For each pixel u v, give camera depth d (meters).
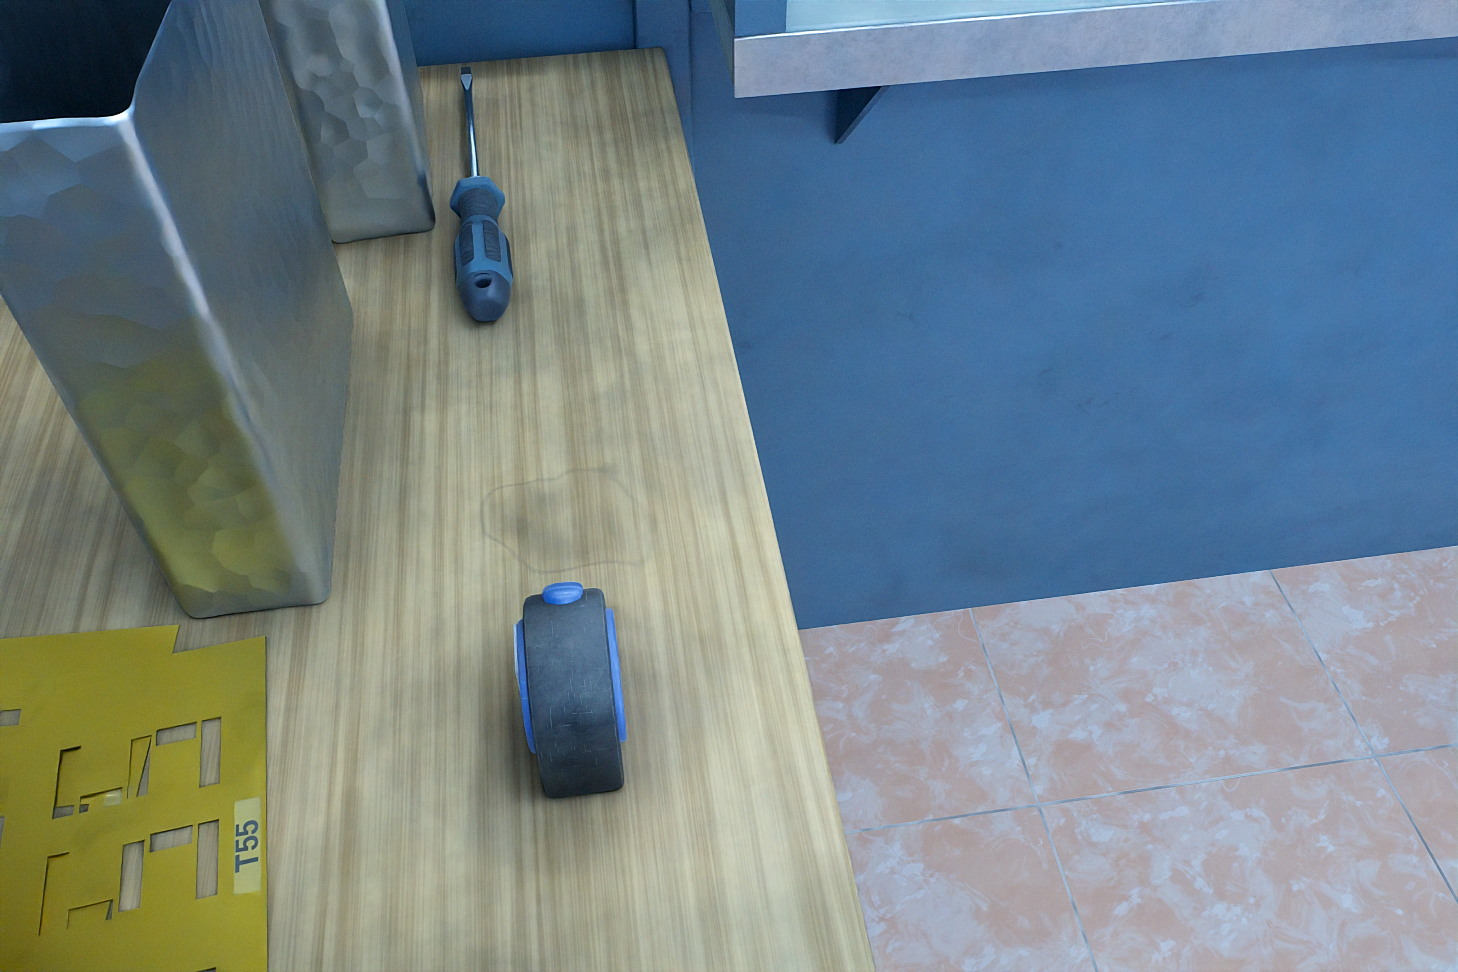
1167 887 1.285
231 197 0.465
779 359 1.165
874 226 1.064
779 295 1.106
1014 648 1.489
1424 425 1.392
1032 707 1.433
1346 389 1.324
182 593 0.529
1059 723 1.418
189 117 0.423
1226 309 1.205
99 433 0.455
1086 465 1.354
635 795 0.487
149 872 0.465
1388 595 1.539
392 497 0.595
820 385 1.199
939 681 1.458
